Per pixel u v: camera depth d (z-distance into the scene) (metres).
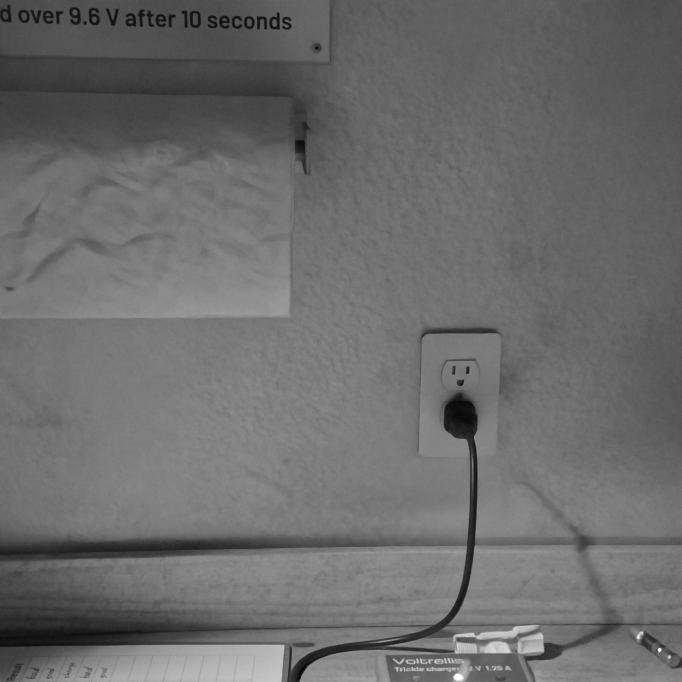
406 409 1.009
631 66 0.944
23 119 0.813
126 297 0.836
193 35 0.913
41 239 0.822
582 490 1.039
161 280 0.834
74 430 0.997
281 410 1.003
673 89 0.951
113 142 0.812
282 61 0.923
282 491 1.022
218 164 0.816
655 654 0.994
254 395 0.998
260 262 0.835
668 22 0.937
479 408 1.008
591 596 1.043
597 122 0.954
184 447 1.006
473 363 0.995
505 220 0.970
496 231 0.972
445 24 0.926
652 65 0.945
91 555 1.011
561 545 1.041
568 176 0.964
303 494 1.024
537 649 0.981
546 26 0.932
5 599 1.011
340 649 0.993
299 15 0.914
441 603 1.036
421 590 1.032
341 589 1.027
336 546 1.039
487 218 0.969
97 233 0.823
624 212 0.975
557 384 1.011
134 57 0.915
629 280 0.990
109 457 1.005
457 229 0.970
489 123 0.949
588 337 1.001
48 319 0.970
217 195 0.821
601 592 1.042
